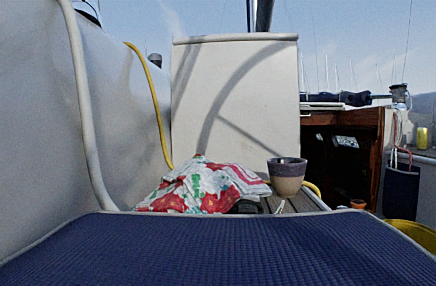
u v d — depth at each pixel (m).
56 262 0.117
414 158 0.898
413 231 0.656
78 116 0.273
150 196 0.435
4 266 0.113
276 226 0.193
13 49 0.179
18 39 0.187
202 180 0.383
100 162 0.313
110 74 0.395
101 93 0.347
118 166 0.368
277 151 0.652
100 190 0.268
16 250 0.154
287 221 0.205
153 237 0.167
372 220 0.190
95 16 0.381
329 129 4.107
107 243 0.149
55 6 0.264
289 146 0.648
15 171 0.163
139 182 0.449
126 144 0.401
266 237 0.168
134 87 0.495
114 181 0.351
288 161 0.505
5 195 0.150
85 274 0.111
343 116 1.743
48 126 0.213
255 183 0.415
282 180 0.437
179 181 0.408
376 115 1.246
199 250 0.151
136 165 0.440
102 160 0.319
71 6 0.264
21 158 0.171
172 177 0.438
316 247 0.141
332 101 2.519
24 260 0.121
